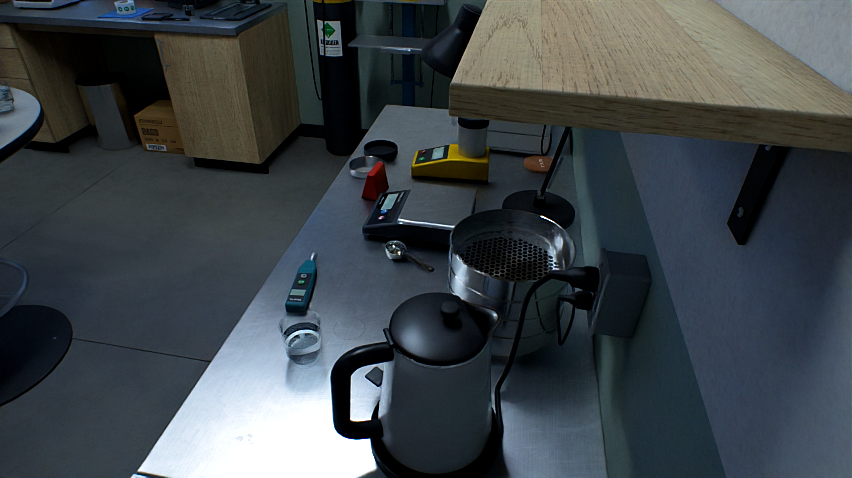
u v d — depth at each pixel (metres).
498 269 0.860
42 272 2.430
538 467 0.700
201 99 2.976
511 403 0.786
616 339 0.741
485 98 0.284
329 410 0.770
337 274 1.033
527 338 0.828
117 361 1.996
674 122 0.273
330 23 3.005
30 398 1.845
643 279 0.610
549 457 0.713
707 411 0.418
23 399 1.841
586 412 0.774
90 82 3.454
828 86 0.292
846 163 0.282
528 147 1.475
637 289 0.617
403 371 0.593
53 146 3.461
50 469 1.626
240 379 0.814
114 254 2.555
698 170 0.502
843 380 0.263
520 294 0.774
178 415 0.757
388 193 1.234
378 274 1.035
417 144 1.539
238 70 2.834
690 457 0.439
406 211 1.114
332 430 0.742
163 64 2.847
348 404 0.626
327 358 0.853
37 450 1.678
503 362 0.852
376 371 0.780
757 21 0.410
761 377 0.343
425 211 1.115
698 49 0.351
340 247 1.107
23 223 2.767
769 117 0.262
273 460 0.702
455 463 0.650
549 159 1.452
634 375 0.632
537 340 0.843
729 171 0.431
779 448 0.312
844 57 0.293
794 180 0.332
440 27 3.149
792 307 0.317
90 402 1.838
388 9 3.145
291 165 3.369
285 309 0.947
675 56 0.335
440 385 0.582
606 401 0.754
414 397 0.599
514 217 0.930
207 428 0.740
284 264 1.056
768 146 0.355
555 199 1.250
